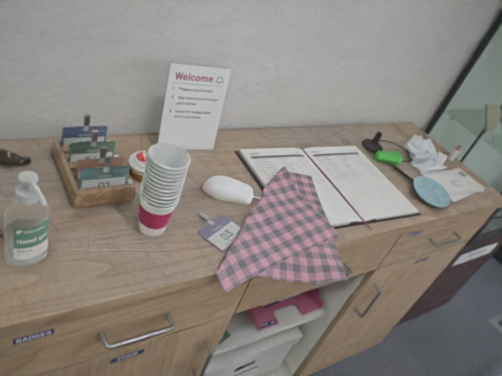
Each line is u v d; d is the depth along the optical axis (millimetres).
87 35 915
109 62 978
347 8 1212
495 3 1524
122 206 918
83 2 869
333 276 957
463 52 1626
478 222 1505
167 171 771
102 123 1073
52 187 898
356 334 1693
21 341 715
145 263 827
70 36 900
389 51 1418
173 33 1007
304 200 1106
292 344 1578
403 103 1656
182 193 1006
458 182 1464
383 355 2046
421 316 2313
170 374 1090
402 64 1496
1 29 830
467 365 2158
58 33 884
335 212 1113
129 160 977
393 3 1285
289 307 1470
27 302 699
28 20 842
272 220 1017
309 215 1067
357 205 1174
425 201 1288
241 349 1447
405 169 1426
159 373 1055
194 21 1013
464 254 1876
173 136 1091
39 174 914
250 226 972
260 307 1428
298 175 1184
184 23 1004
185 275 835
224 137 1236
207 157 1140
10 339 699
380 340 1956
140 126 1134
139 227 884
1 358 719
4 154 894
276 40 1165
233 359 1411
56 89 959
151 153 804
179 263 852
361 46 1339
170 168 766
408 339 2166
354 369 1939
